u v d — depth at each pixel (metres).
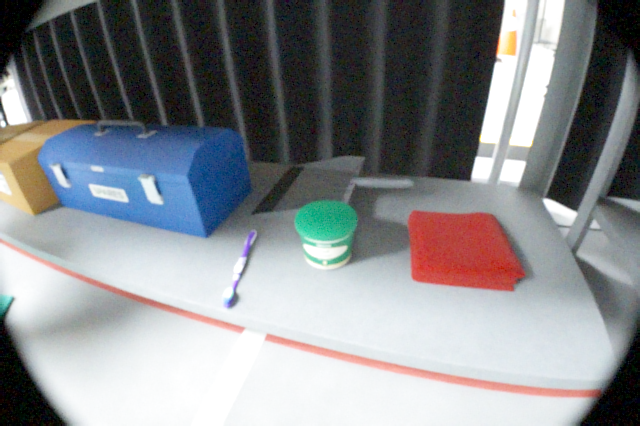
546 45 5.858
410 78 0.868
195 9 0.900
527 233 0.556
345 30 0.821
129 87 1.112
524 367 0.340
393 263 0.511
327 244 0.464
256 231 0.604
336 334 0.402
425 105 0.865
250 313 0.437
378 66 0.830
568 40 0.514
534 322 0.392
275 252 0.548
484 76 0.784
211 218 0.592
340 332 0.405
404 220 0.612
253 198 0.713
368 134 0.975
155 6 0.933
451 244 0.501
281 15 0.824
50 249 0.574
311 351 0.586
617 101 0.673
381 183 0.644
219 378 0.541
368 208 0.655
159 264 0.532
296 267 0.513
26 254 0.856
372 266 0.507
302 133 1.037
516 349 0.362
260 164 0.872
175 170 0.522
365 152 1.022
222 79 1.042
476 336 0.385
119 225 0.641
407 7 0.757
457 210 0.633
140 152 0.558
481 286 0.450
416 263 0.472
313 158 1.106
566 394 0.460
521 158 1.254
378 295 0.455
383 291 0.461
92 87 1.155
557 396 0.461
